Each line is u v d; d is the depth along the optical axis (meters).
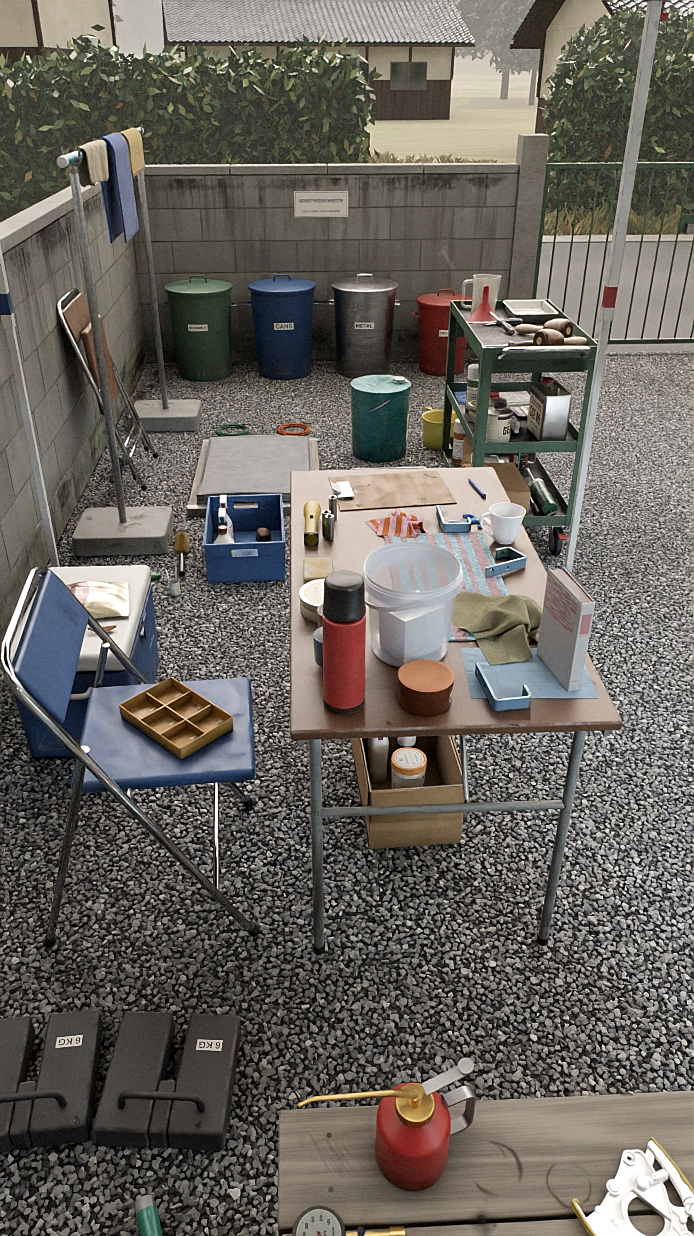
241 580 3.429
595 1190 0.995
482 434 3.290
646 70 2.339
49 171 10.952
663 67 10.937
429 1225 0.973
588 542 3.723
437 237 5.684
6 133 10.958
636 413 5.117
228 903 1.971
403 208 5.585
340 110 10.850
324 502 2.389
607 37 15.460
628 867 2.210
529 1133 1.048
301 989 1.915
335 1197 0.989
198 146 10.985
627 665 2.955
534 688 1.667
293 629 1.846
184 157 10.973
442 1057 1.786
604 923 2.066
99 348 3.311
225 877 2.177
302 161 11.097
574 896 2.133
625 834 2.306
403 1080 1.741
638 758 2.551
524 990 1.911
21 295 3.305
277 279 5.572
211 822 2.338
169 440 4.765
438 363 5.696
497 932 2.044
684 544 3.706
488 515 2.142
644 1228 0.962
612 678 2.892
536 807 1.783
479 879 2.173
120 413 5.077
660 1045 1.807
